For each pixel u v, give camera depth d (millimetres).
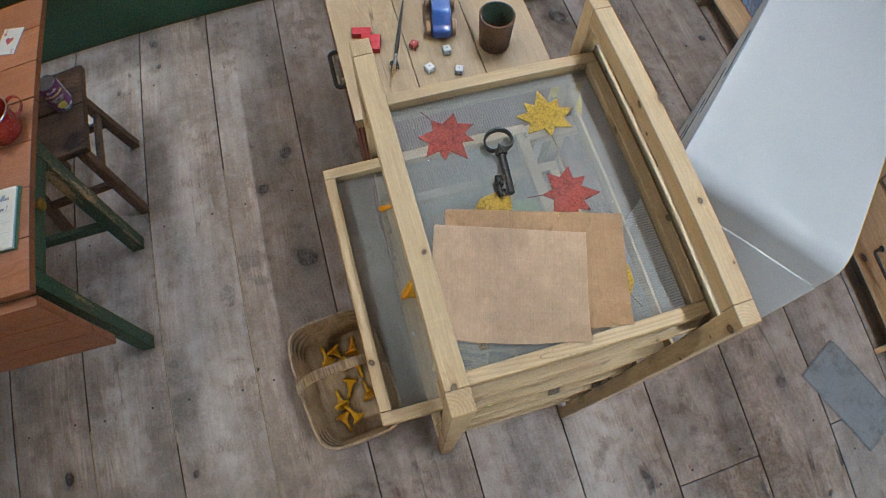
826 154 1093
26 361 1404
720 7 2215
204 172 2047
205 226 1973
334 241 1959
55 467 1675
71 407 1745
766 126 1112
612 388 1235
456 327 799
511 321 811
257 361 1813
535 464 1712
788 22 1216
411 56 1190
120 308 1866
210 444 1718
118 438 1716
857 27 1222
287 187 2029
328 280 1911
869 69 1177
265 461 1705
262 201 2009
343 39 1206
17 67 1324
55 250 1936
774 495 1671
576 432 1746
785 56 1179
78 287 1889
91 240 1951
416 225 742
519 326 809
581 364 802
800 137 1105
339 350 1824
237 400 1769
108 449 1703
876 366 1815
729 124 1111
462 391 669
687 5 2359
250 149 2082
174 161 2063
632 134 918
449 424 745
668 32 2300
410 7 1239
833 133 1111
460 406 663
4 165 1223
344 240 1029
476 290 827
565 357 780
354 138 2100
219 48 2247
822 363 1816
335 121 2125
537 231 860
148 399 1763
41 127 1596
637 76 829
